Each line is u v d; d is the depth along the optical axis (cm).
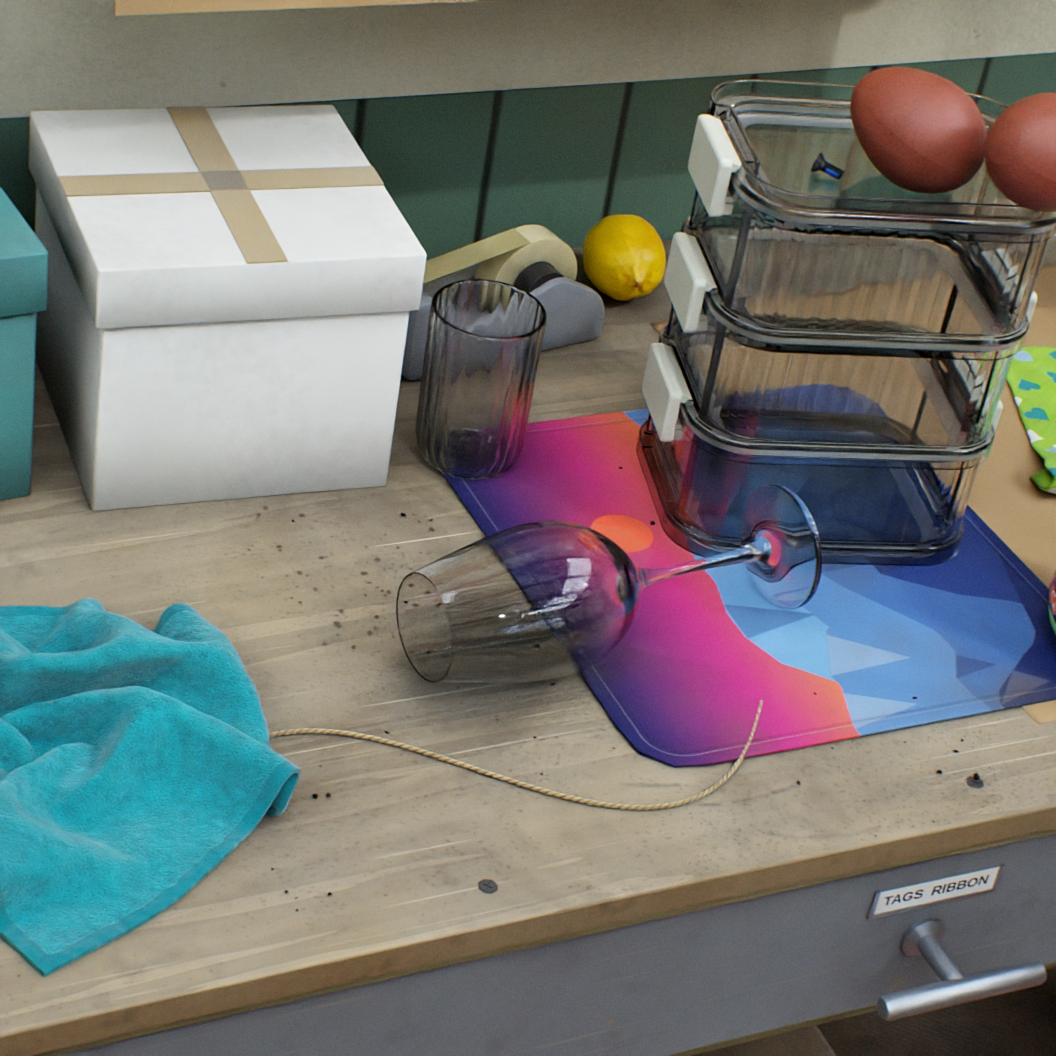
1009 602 137.1
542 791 118.2
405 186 156.7
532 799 117.9
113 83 143.9
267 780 112.6
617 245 156.3
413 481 139.0
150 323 125.9
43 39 140.5
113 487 131.7
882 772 123.4
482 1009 118.5
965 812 121.8
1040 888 132.3
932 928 129.7
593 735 122.5
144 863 109.9
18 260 123.1
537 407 147.4
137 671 117.4
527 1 152.4
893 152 127.0
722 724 124.4
